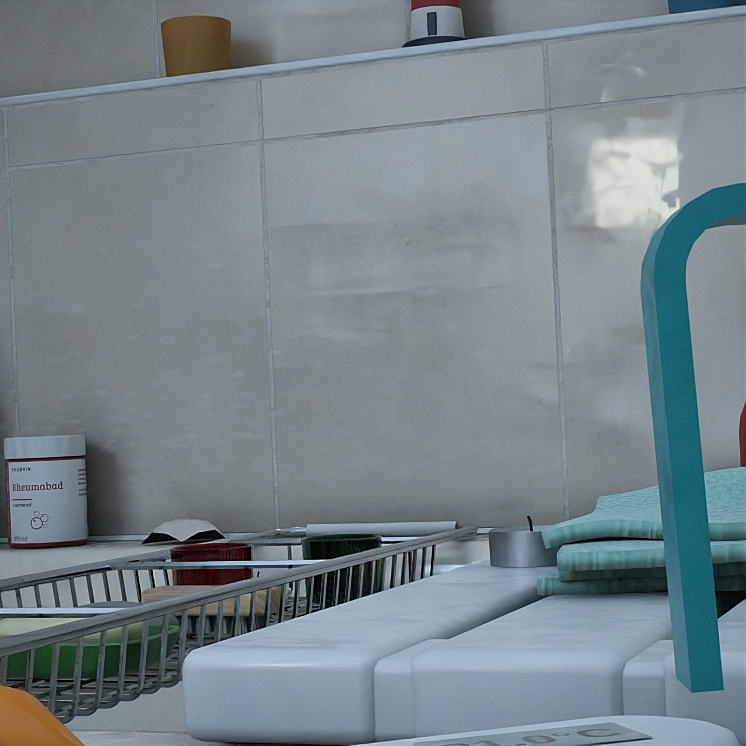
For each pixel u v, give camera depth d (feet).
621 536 2.027
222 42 5.081
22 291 5.122
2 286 5.147
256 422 4.847
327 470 4.769
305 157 4.802
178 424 4.934
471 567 2.444
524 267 4.575
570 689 1.536
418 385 4.677
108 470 5.013
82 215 5.053
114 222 5.015
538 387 4.558
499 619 1.810
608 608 1.866
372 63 4.736
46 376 5.090
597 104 4.511
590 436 4.507
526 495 4.566
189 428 4.921
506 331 4.591
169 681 2.951
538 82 4.567
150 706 4.519
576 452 4.520
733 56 4.385
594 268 4.508
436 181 4.665
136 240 4.988
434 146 4.668
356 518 4.737
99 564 3.755
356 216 4.746
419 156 4.683
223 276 4.888
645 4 4.832
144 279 4.978
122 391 5.000
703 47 4.413
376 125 4.728
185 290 4.931
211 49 5.054
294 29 5.212
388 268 4.711
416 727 1.590
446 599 2.031
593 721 1.357
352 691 1.610
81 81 5.472
